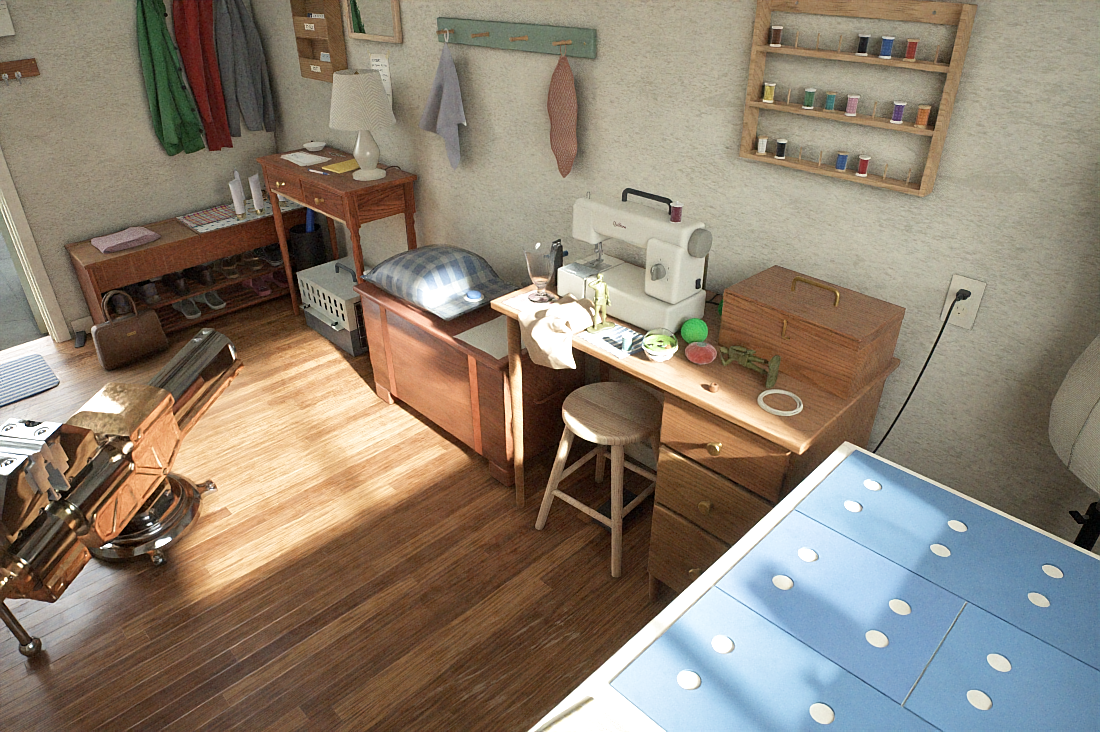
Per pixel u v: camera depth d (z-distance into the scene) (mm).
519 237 2561
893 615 994
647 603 1977
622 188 2125
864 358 1481
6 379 3027
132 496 2059
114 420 2014
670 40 1818
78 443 1843
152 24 3022
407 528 2242
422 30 2522
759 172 1777
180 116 3218
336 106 2634
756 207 1821
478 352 2202
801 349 1539
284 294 3783
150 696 1716
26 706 1680
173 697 1715
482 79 2391
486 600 1990
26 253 3096
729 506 1582
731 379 1580
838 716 861
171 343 3317
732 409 1477
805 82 1605
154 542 2116
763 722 857
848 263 1695
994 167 1388
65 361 3177
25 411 2821
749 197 1825
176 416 2252
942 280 1547
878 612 999
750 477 1505
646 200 2076
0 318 3576
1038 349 1452
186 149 3353
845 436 1621
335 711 1690
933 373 1640
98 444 1917
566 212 2338
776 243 1818
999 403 1552
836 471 1276
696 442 1584
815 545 1117
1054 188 1324
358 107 2613
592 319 1784
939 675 907
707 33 1735
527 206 2467
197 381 2361
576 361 2417
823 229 1710
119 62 3092
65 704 1689
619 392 2096
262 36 3420
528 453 2417
